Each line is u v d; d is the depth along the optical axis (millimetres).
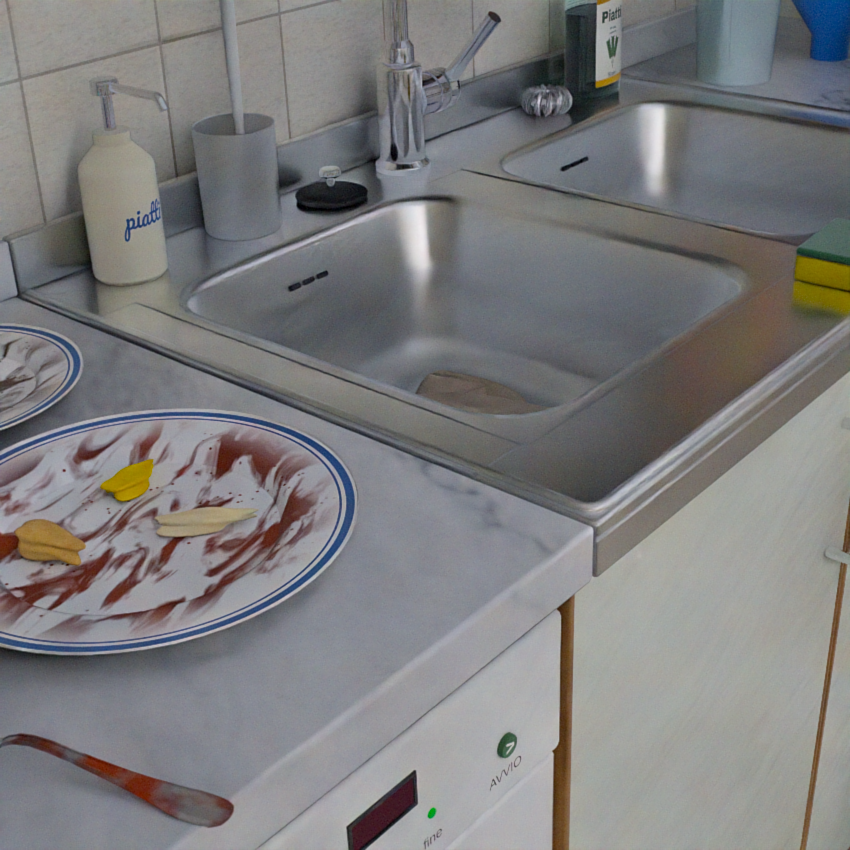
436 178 1363
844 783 1449
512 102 1578
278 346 1015
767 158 1541
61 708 653
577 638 852
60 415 929
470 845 827
